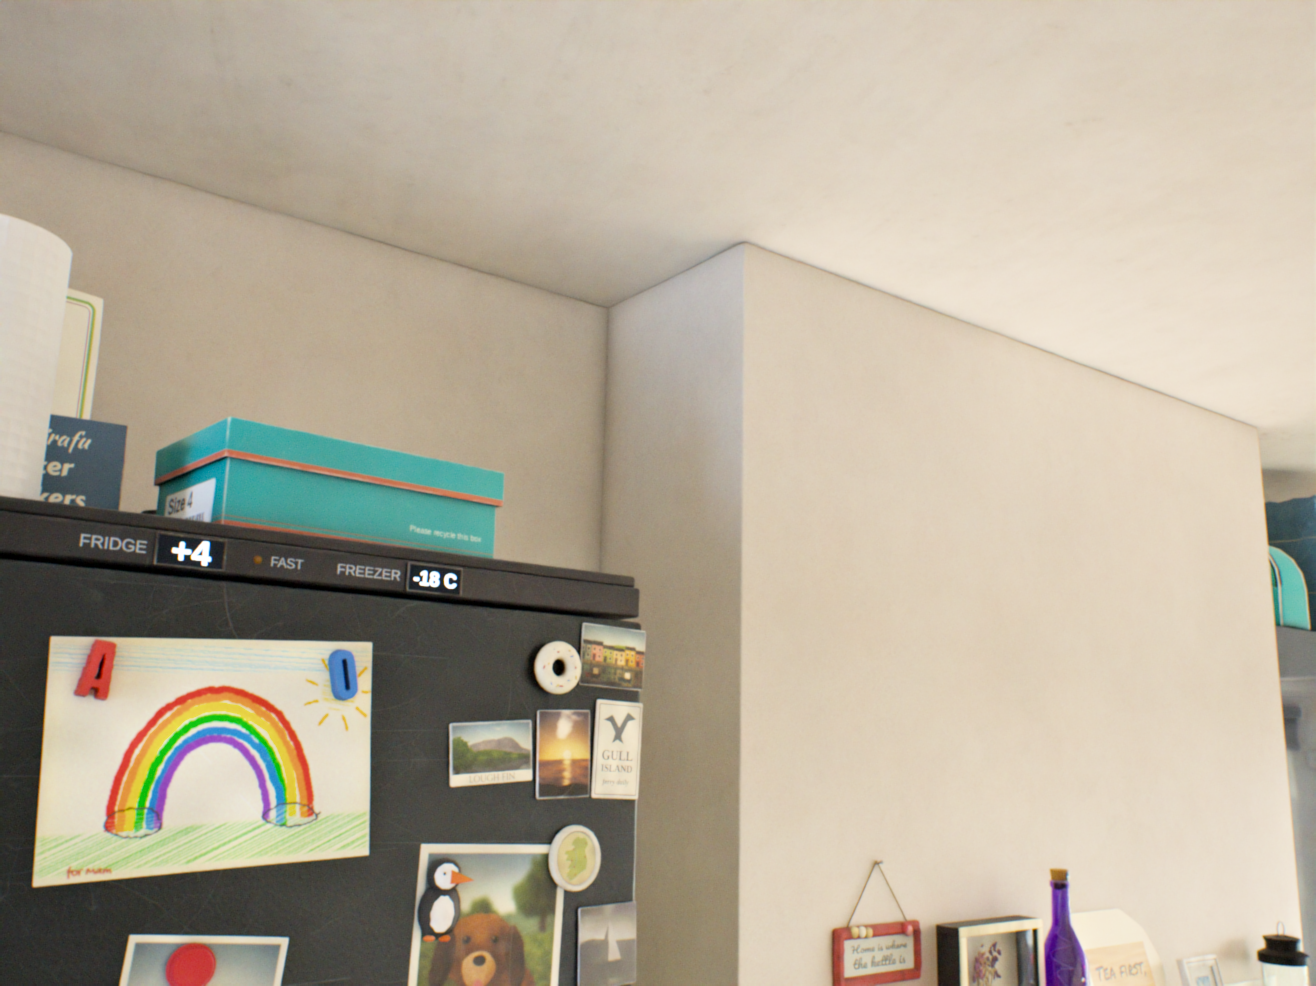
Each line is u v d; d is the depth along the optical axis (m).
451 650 0.880
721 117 1.328
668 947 1.560
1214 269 1.710
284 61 1.237
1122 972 1.876
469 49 1.208
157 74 1.267
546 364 1.823
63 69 1.262
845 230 1.609
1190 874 2.095
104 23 1.178
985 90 1.261
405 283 1.694
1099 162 1.409
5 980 0.675
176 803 0.745
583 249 1.691
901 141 1.371
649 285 1.818
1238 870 2.196
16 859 0.688
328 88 1.287
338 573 0.841
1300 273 1.717
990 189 1.483
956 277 1.760
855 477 1.715
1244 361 2.103
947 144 1.375
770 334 1.653
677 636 1.642
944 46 1.184
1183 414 2.333
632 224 1.606
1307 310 1.858
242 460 0.911
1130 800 2.016
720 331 1.664
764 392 1.628
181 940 0.735
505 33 1.179
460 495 1.038
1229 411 2.408
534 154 1.421
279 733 0.792
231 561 0.797
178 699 0.756
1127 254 1.666
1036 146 1.375
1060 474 2.038
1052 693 1.927
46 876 0.695
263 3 1.140
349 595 0.838
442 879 0.837
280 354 1.563
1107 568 2.083
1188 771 2.143
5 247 0.857
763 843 1.502
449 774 0.864
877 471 1.747
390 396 1.652
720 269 1.685
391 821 0.831
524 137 1.382
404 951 0.822
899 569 1.743
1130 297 1.822
